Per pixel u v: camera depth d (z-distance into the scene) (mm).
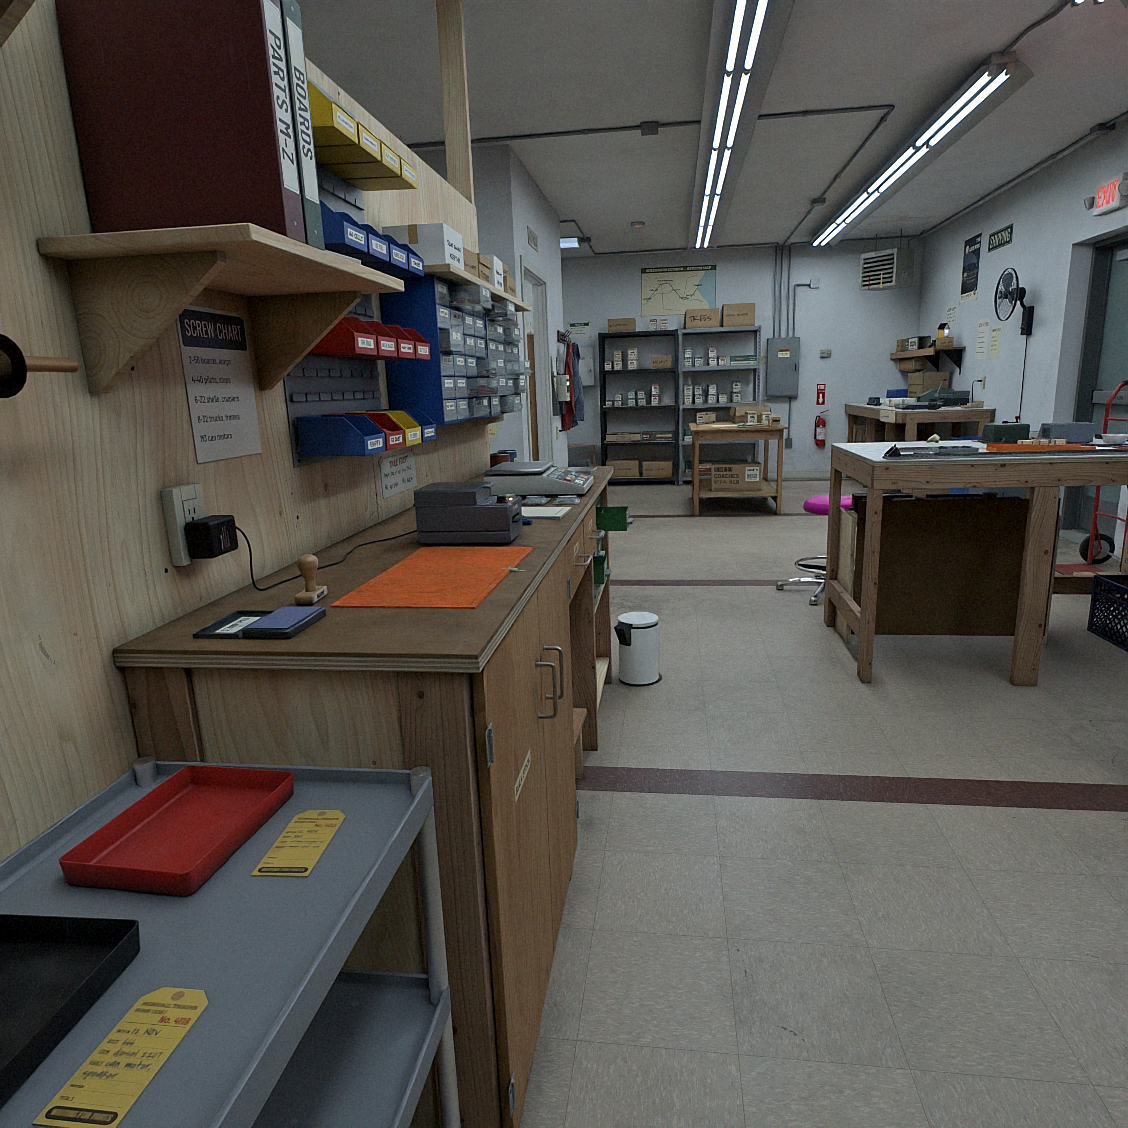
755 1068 1375
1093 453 2786
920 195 6608
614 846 2050
